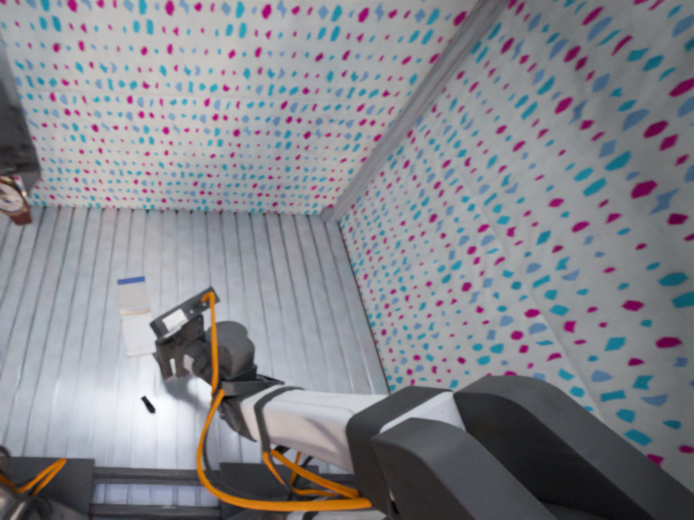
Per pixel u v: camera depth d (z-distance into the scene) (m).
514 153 0.384
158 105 0.544
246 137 0.594
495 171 0.406
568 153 0.333
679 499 0.102
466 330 0.438
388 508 0.150
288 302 0.659
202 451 0.276
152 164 0.654
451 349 0.459
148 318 0.629
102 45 0.467
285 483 0.331
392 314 0.578
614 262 0.296
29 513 0.342
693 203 0.253
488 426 0.136
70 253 0.706
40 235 0.727
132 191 0.722
